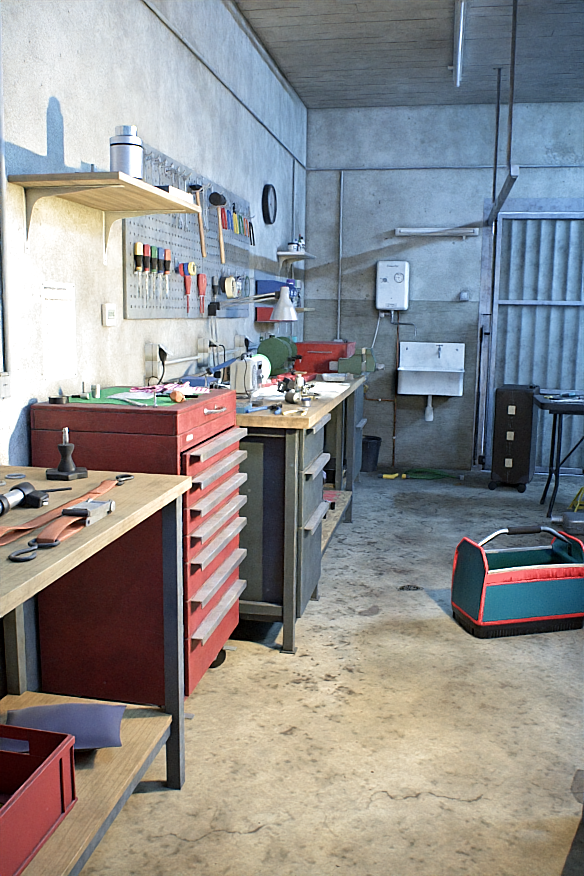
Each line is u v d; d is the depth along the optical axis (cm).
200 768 216.9
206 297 377.9
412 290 629.2
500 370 626.2
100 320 265.3
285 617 290.9
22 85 209.1
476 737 234.8
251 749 227.0
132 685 225.6
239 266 435.6
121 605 222.3
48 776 152.8
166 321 328.8
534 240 606.1
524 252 608.0
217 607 248.2
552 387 620.4
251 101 450.2
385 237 627.0
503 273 614.4
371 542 436.4
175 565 196.9
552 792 207.2
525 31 441.0
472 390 632.3
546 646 300.7
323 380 414.7
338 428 480.6
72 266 243.4
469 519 488.1
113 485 183.5
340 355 475.0
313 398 334.5
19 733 164.0
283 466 286.4
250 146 452.8
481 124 599.9
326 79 542.7
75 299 246.4
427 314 630.0
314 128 624.5
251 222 443.2
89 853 156.7
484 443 629.6
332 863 179.3
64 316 239.8
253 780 211.7
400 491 563.0
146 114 296.2
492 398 626.9
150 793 205.0
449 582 372.5
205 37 361.5
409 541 439.2
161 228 314.1
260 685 266.7
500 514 501.3
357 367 447.4
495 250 612.9
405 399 643.8
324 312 645.7
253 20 432.8
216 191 386.0
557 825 193.4
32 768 164.7
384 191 621.6
